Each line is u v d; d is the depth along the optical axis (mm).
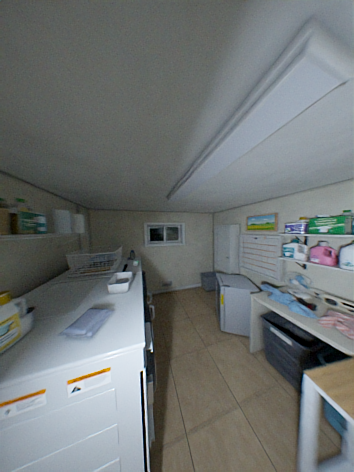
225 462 660
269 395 924
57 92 333
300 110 351
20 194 869
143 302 644
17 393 299
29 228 648
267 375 1050
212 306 2009
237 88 329
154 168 746
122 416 381
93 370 348
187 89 330
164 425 789
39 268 1004
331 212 1059
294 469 638
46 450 324
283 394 928
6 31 231
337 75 273
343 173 852
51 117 405
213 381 1014
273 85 298
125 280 882
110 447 373
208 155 580
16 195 840
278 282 1493
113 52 260
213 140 508
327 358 837
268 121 386
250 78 308
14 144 526
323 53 238
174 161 673
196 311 1891
